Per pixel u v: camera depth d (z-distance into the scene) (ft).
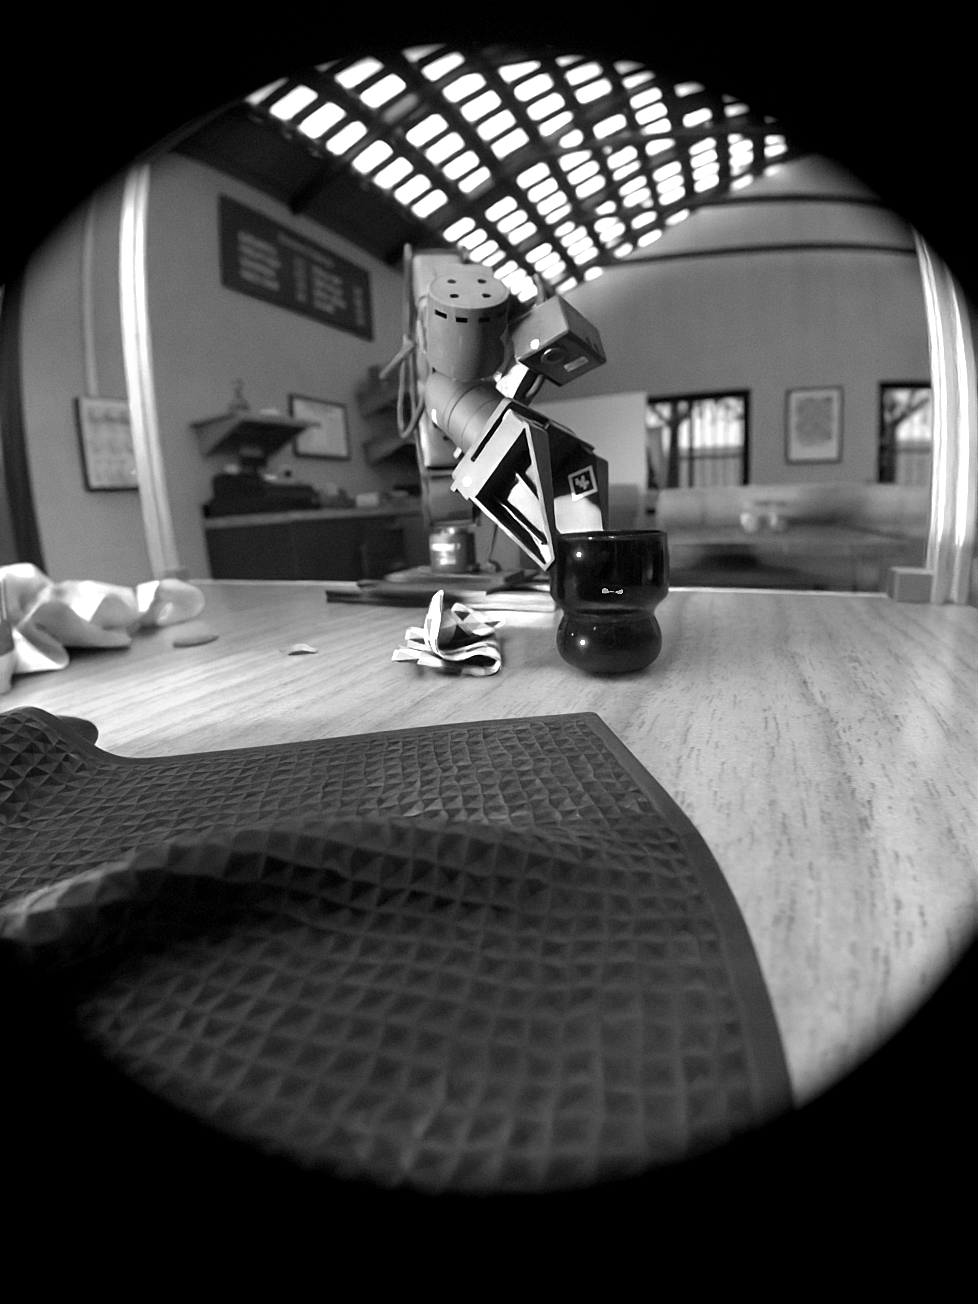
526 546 1.156
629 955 0.430
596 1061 0.335
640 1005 0.379
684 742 0.845
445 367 1.252
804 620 1.587
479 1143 0.280
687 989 0.388
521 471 1.178
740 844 0.579
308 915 0.469
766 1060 0.314
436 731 0.922
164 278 6.825
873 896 0.467
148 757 0.861
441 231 11.981
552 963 0.429
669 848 0.570
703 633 1.510
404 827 0.525
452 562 2.259
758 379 15.885
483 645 1.287
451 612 1.404
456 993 0.403
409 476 13.261
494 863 0.509
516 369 1.278
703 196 14.045
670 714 0.959
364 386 11.387
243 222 7.879
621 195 13.164
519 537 1.170
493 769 0.777
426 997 0.400
